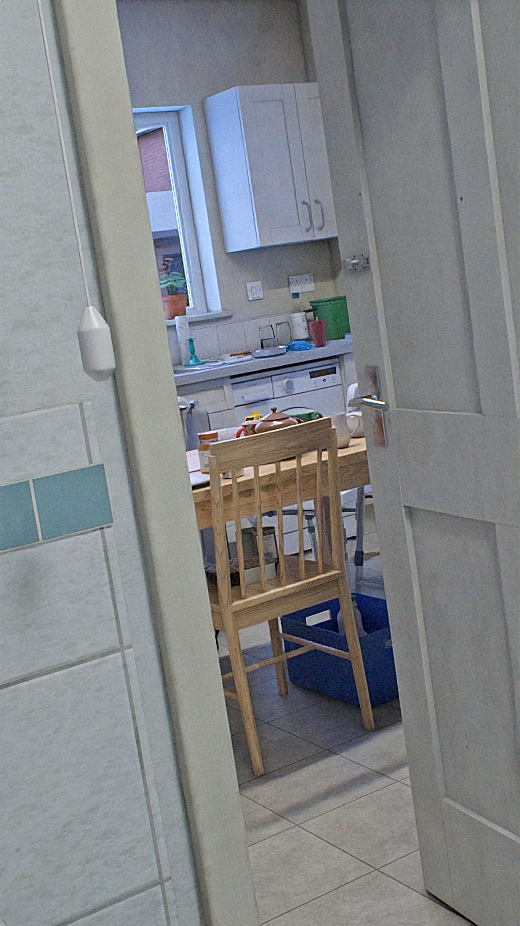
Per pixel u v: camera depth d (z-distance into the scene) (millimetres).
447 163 1922
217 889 1004
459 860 2299
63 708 932
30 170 901
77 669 936
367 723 3328
